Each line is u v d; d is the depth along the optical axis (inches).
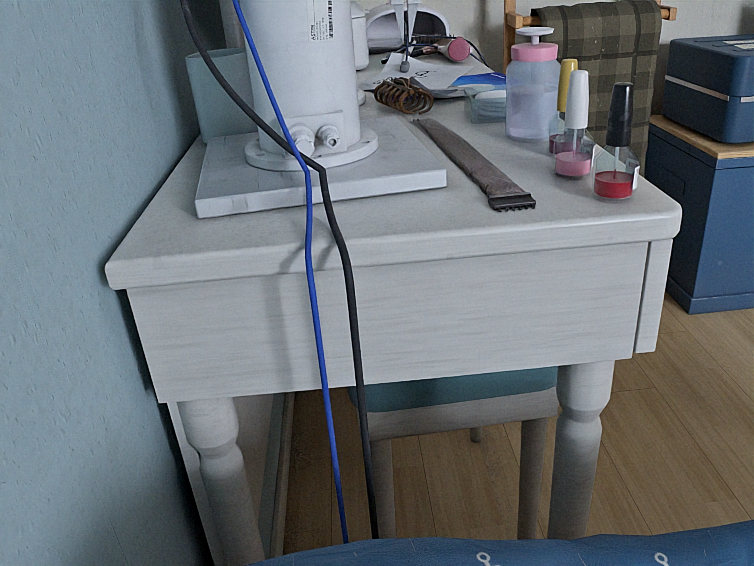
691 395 56.42
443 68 41.59
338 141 20.55
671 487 47.16
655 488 47.21
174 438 24.19
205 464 22.35
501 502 47.24
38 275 14.91
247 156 22.59
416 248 17.92
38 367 14.52
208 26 37.50
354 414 57.59
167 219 20.18
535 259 18.85
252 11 20.13
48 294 15.33
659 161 72.20
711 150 61.06
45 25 16.25
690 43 65.38
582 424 22.56
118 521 18.14
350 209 19.80
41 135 15.63
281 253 17.72
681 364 60.60
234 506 23.18
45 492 14.24
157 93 25.98
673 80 68.67
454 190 20.69
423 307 19.36
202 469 22.48
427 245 17.90
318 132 21.41
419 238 17.81
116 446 18.59
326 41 20.44
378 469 35.63
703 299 67.44
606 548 14.29
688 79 65.83
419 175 20.57
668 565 13.80
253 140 24.14
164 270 17.73
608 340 20.38
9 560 12.50
